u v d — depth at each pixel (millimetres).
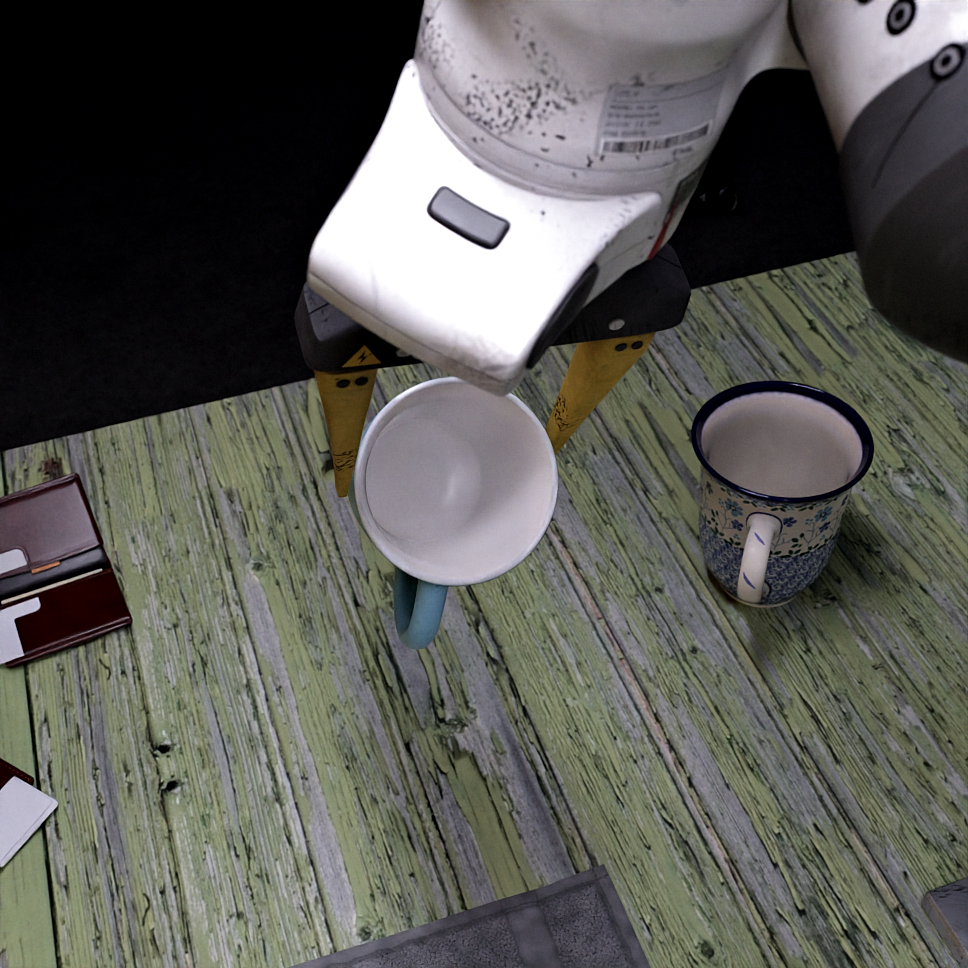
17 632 840
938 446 943
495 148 343
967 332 288
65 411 2357
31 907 710
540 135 334
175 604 861
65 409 2361
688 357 1024
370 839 733
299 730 787
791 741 769
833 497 752
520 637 831
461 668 816
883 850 717
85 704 806
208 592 867
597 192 348
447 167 350
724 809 739
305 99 3145
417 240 344
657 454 947
